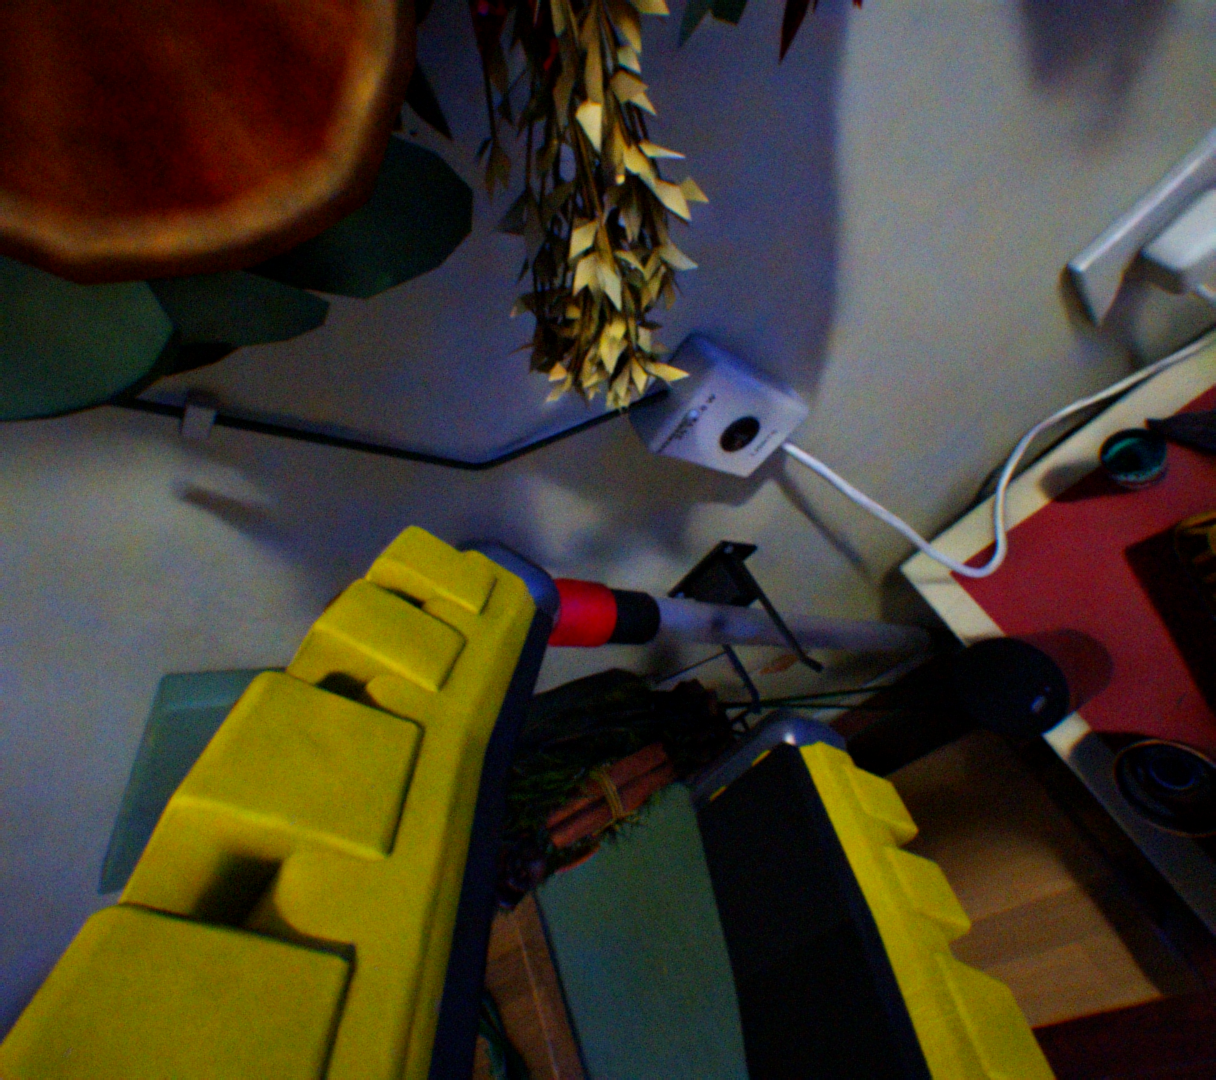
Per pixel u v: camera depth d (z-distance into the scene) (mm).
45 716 231
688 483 294
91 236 50
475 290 166
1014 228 244
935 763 700
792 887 62
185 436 157
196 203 54
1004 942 631
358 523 219
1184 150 250
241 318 98
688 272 192
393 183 92
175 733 246
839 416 304
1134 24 189
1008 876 635
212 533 195
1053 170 226
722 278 200
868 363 277
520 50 127
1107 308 315
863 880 59
